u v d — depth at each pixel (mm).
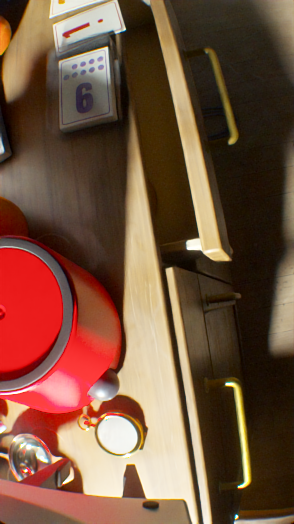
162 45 411
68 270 291
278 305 1097
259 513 677
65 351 270
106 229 392
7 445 399
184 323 377
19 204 423
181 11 1277
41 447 372
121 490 360
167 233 501
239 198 1158
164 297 373
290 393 1058
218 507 384
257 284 1119
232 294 536
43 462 382
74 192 406
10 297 287
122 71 408
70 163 411
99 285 365
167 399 359
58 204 410
